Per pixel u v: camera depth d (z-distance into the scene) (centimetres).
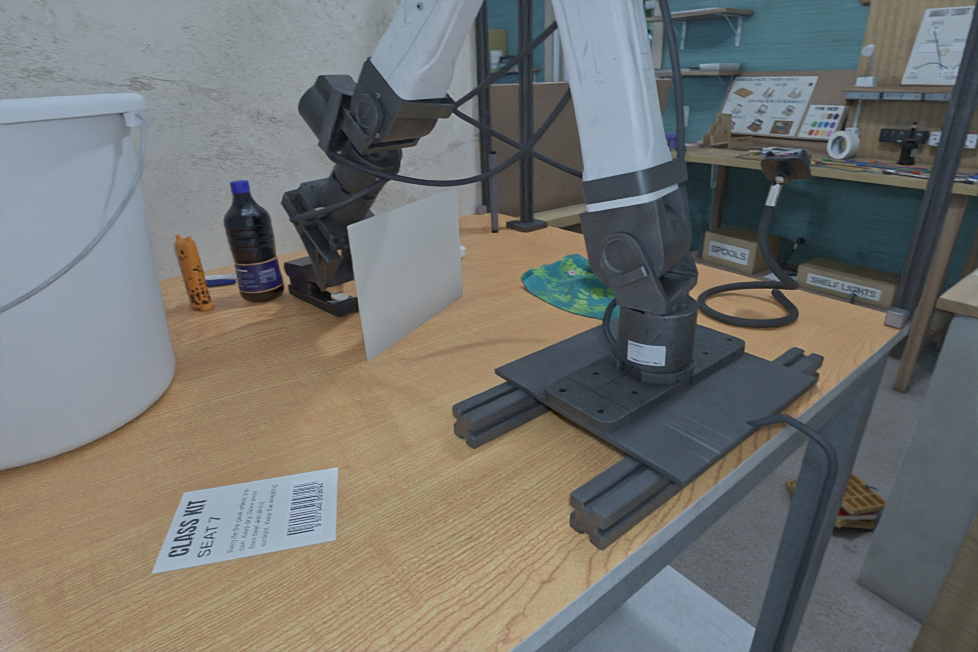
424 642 28.4
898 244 241.5
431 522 36.4
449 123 109.4
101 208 41.5
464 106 110.3
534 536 35.0
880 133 215.8
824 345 57.8
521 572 32.4
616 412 39.5
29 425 40.9
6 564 33.7
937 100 192.1
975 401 98.4
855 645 113.3
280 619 29.9
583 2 36.5
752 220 295.7
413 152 106.4
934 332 201.9
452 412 44.3
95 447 45.1
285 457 43.3
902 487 113.2
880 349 57.3
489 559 33.4
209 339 64.4
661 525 35.4
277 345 62.3
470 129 113.0
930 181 56.1
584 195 40.9
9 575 32.9
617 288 41.0
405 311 62.6
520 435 45.0
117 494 39.7
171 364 53.3
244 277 72.7
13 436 40.6
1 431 40.0
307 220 62.6
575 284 72.3
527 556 33.5
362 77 50.0
